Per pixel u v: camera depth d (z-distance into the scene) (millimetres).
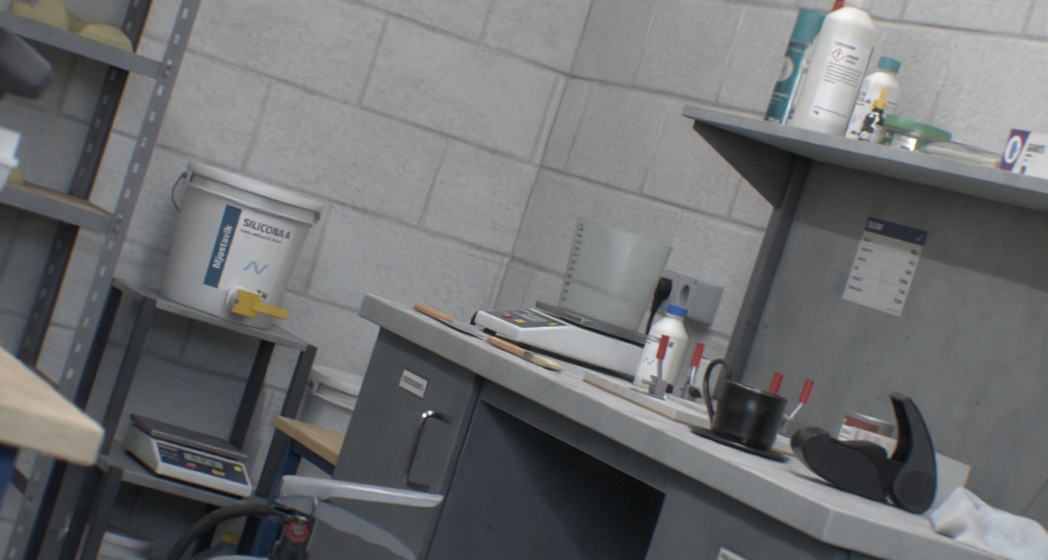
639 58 5967
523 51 6224
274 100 6046
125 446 5816
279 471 5587
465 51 6178
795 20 5389
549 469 4520
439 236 6217
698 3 5787
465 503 4478
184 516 6099
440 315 4706
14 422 2189
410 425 4635
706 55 5687
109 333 5923
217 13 5980
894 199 4809
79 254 5946
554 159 6210
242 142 6035
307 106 6073
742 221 5355
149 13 5931
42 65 2468
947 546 3392
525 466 4505
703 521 3675
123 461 5681
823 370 4860
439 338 4532
